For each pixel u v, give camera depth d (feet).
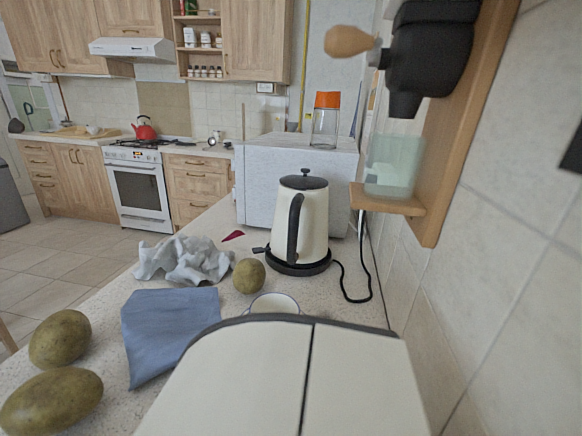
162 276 1.923
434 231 1.044
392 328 1.522
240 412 0.591
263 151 2.347
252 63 6.567
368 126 4.326
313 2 6.695
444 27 0.866
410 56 0.894
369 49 0.782
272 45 6.333
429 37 0.870
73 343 1.197
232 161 2.628
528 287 0.577
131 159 7.436
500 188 0.716
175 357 1.204
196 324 1.486
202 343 0.901
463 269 0.848
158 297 1.564
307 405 0.585
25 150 8.148
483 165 0.812
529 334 0.557
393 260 1.692
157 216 8.066
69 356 1.181
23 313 5.205
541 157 0.588
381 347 0.739
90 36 7.114
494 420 0.626
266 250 2.109
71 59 7.487
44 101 12.536
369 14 6.564
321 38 6.977
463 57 0.866
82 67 7.508
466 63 0.880
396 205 1.083
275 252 2.058
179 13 7.096
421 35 0.874
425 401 0.992
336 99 2.214
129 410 1.089
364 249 2.453
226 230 2.668
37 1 7.009
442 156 0.986
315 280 1.974
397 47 0.918
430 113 1.181
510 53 0.752
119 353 1.328
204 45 7.182
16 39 7.587
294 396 0.613
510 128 0.708
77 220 9.160
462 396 0.771
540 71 0.626
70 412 0.933
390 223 1.900
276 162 2.365
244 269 1.697
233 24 6.312
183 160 7.186
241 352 0.753
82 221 9.109
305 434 0.533
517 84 0.703
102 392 1.046
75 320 1.259
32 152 8.124
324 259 2.107
